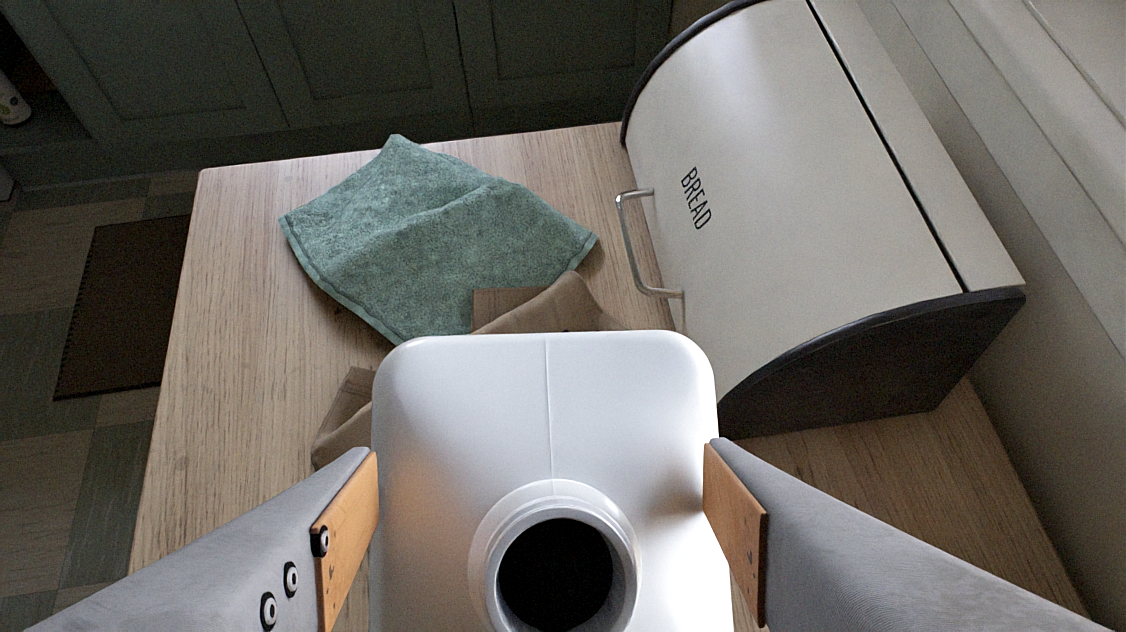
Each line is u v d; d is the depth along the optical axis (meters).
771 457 0.609
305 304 0.698
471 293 0.672
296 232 0.730
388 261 0.669
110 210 1.752
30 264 1.665
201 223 0.754
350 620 0.542
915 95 0.721
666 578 0.142
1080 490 0.569
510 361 0.155
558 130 0.825
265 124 1.659
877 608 0.080
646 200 0.733
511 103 1.715
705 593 0.146
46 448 1.418
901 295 0.502
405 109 1.684
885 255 0.521
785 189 0.578
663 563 0.142
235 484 0.600
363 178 0.759
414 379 0.151
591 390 0.152
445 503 0.142
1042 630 0.074
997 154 0.592
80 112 1.563
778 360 0.524
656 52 1.661
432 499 0.143
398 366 0.152
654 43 1.641
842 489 0.594
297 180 0.786
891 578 0.086
